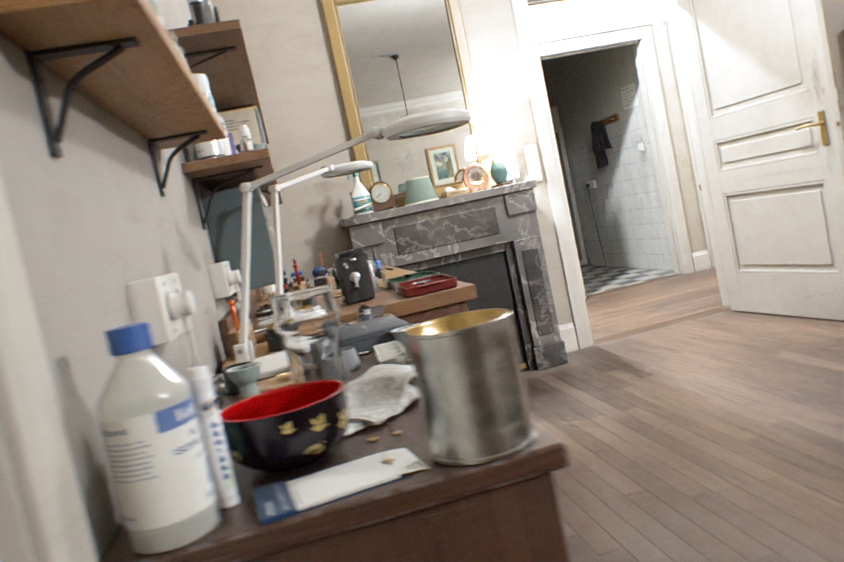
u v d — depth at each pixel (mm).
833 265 3681
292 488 637
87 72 706
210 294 1643
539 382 3758
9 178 577
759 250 4147
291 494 623
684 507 2057
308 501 598
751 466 2231
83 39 684
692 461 2362
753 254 4201
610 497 2223
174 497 562
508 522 625
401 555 607
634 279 6722
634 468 2404
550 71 8541
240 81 2144
